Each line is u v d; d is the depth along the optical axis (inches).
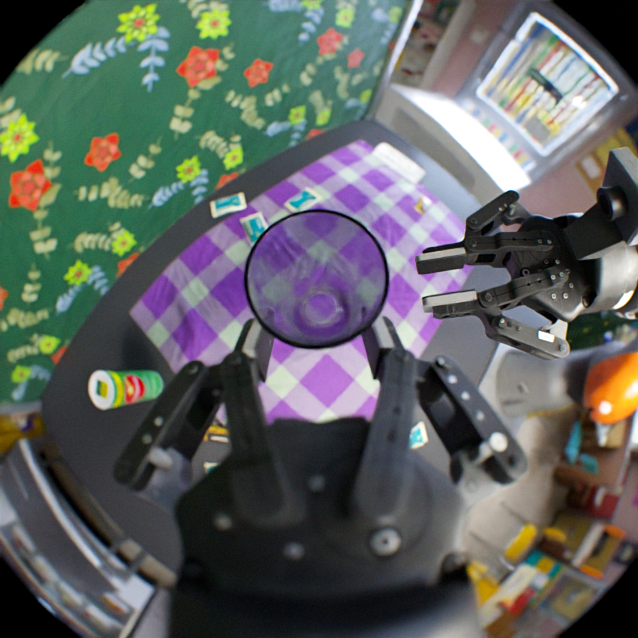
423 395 3.44
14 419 12.11
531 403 17.09
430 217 25.25
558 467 58.03
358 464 2.11
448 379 2.97
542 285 3.71
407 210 24.81
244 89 12.60
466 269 24.53
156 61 5.41
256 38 8.04
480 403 2.55
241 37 7.33
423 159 28.17
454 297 5.06
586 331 37.42
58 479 30.55
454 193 27.50
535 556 41.21
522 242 4.10
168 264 19.34
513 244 4.23
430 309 5.76
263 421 2.33
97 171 8.84
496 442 2.01
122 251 16.57
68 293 12.82
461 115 35.35
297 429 2.50
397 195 25.11
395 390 2.66
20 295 7.46
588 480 36.25
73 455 12.97
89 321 16.68
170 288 18.87
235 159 19.93
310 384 19.24
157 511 14.05
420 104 32.10
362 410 19.42
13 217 4.31
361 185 24.53
